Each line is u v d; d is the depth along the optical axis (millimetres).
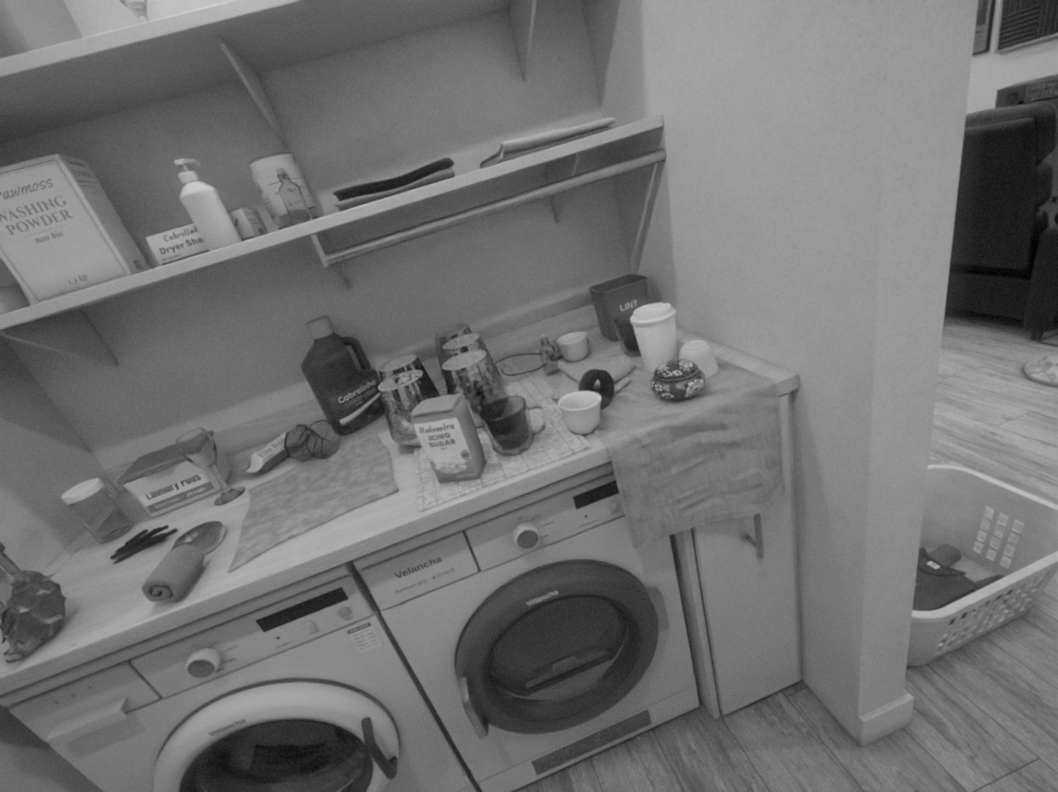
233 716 851
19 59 735
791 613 1118
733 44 749
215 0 984
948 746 1055
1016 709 1080
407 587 886
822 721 1162
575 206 1301
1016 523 1485
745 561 1016
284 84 1059
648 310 1001
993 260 2311
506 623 917
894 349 704
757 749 1148
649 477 860
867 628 951
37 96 834
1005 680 1134
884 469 794
